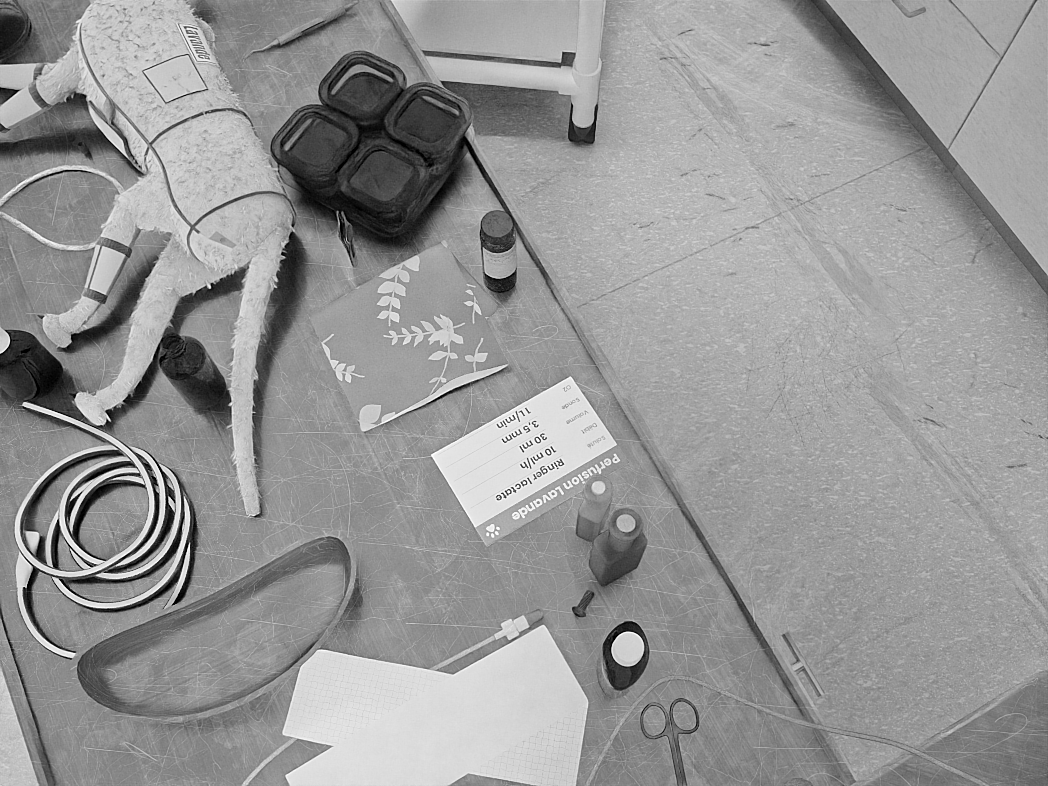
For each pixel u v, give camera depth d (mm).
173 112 983
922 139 2131
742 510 1823
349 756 849
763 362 1933
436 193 1062
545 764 847
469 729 857
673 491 933
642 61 2208
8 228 1047
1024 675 1709
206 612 877
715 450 1866
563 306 1005
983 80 1798
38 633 880
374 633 889
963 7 1763
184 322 1005
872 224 2050
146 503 934
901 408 1897
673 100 2168
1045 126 1710
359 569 911
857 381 1918
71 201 1060
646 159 2110
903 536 1803
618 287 1995
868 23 2023
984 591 1765
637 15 2258
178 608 856
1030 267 1999
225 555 915
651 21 2252
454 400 973
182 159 965
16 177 1072
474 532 924
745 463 1856
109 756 849
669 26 2246
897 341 1950
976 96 1833
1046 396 1906
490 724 858
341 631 889
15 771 1651
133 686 869
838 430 1881
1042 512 1819
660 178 2092
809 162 2108
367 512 931
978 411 1895
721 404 1901
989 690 1700
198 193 945
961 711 1687
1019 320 1968
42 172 1067
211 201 944
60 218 1052
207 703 861
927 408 1897
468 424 963
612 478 943
